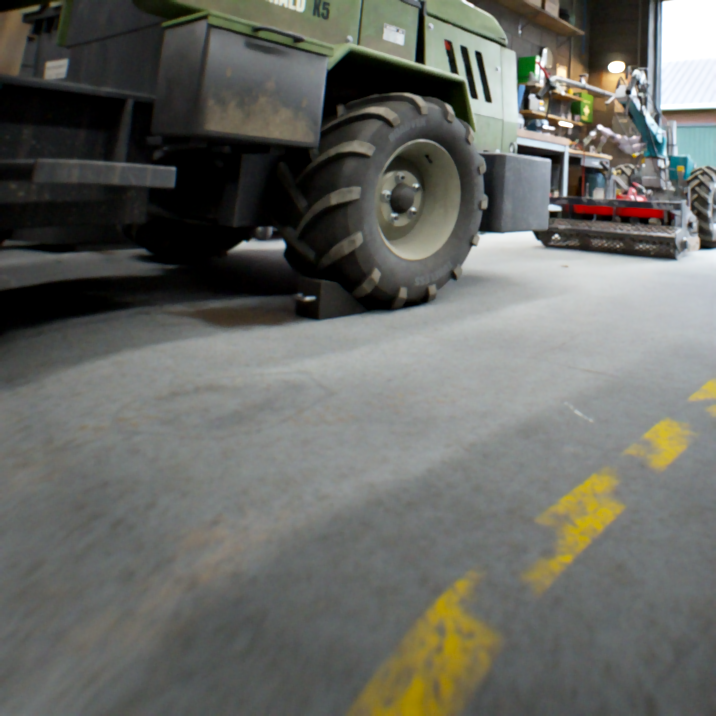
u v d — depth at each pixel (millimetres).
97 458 662
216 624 440
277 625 430
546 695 381
